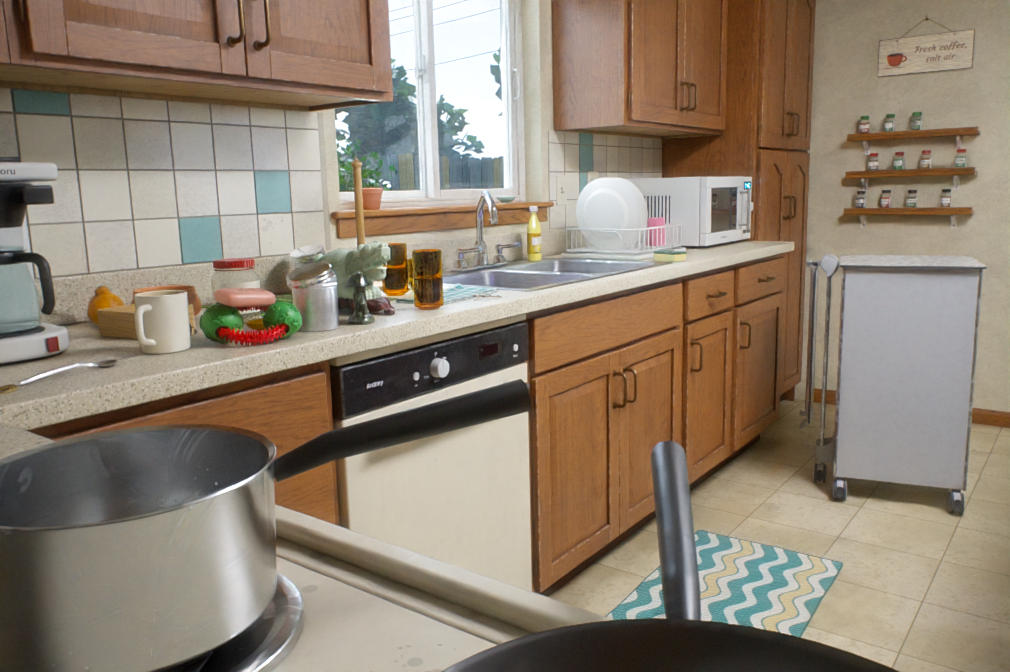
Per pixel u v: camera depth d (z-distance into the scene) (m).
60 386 1.104
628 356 2.388
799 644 0.346
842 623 2.137
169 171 1.817
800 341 4.199
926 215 3.849
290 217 2.094
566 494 2.172
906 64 3.789
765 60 3.460
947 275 2.704
